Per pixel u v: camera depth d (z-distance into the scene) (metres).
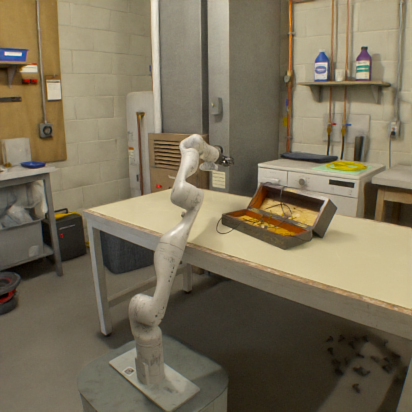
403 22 2.028
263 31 2.373
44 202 2.919
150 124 3.005
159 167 2.710
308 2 2.405
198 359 1.317
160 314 1.110
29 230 2.427
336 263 1.096
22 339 1.858
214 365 1.282
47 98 2.731
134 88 3.403
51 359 1.709
